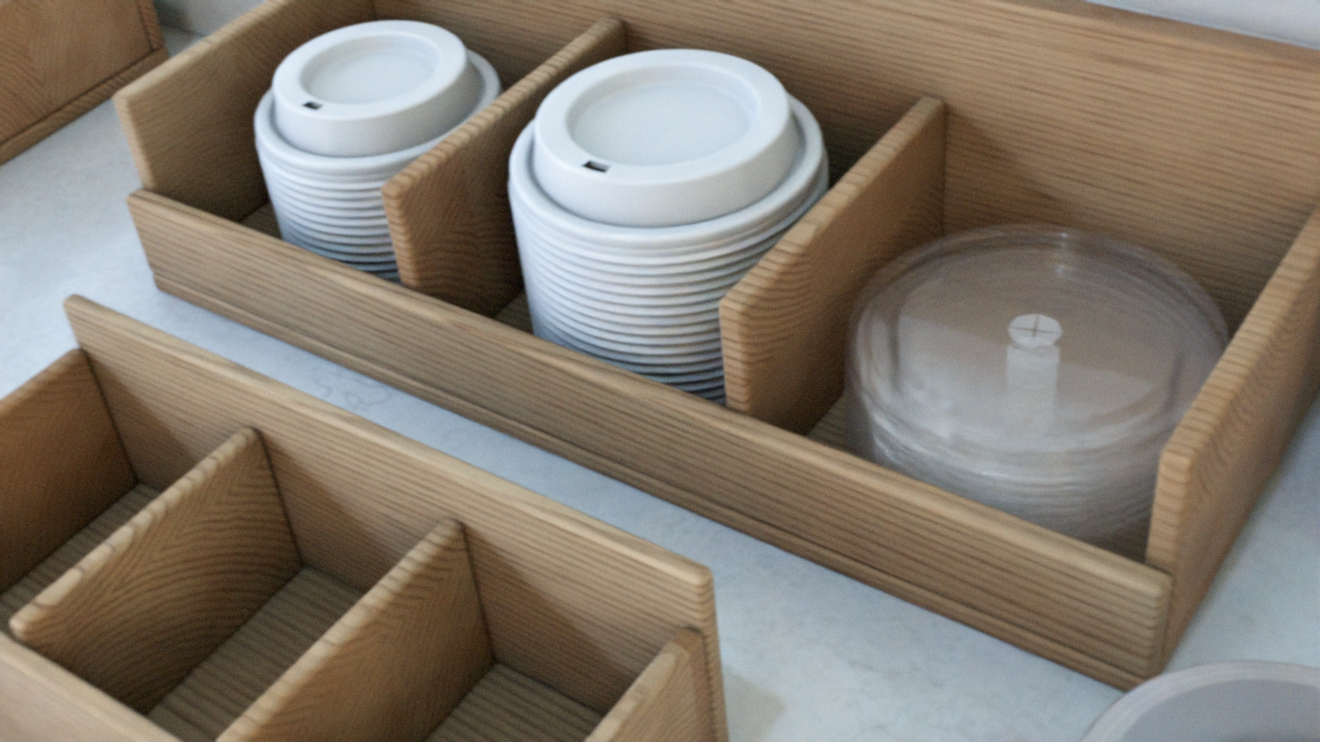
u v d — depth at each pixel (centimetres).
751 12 51.7
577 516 37.1
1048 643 41.7
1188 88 44.5
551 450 49.6
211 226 53.9
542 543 38.0
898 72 49.8
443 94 53.3
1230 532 43.4
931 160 49.7
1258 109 43.7
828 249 45.5
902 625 43.5
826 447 43.2
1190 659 41.8
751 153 46.0
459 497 38.9
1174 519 37.9
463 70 54.2
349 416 40.4
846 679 42.3
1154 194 47.0
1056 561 39.8
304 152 53.3
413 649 39.3
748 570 45.5
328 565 45.1
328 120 52.6
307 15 59.3
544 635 40.4
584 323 48.4
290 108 53.3
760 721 41.5
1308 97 42.7
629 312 47.1
